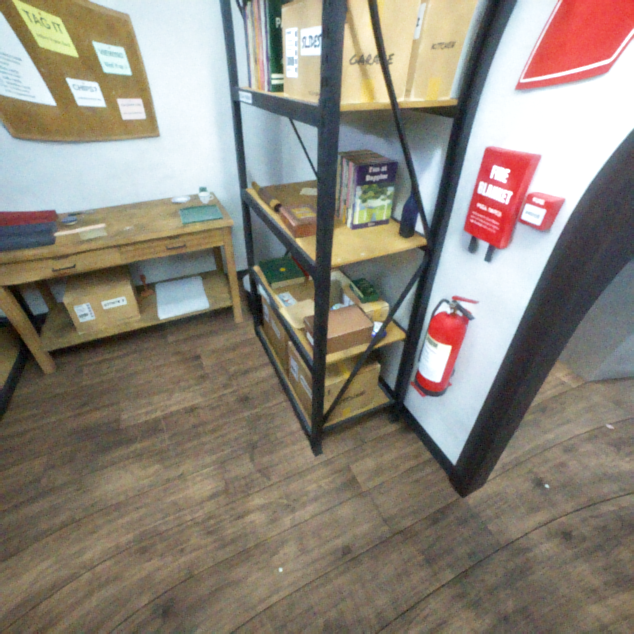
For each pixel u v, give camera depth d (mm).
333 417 1927
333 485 1758
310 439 1874
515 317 1224
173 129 2500
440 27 1041
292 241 1456
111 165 2456
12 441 1980
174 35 2243
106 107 2256
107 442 1955
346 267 2315
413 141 1488
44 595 1463
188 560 1493
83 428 2030
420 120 1422
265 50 1349
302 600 1382
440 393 1545
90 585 1455
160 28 2206
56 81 2136
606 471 1846
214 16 2277
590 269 964
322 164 1036
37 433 2010
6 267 1959
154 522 1616
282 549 1527
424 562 1484
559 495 1727
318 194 1107
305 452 1904
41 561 1539
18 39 2053
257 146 2810
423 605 1379
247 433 2001
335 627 1325
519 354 1215
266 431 2011
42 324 2829
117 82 2219
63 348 2595
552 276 1046
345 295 1935
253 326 2797
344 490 1738
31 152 2266
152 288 2922
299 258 1402
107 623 1374
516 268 1177
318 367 1495
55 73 2123
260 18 1345
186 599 1393
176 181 2695
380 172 1443
